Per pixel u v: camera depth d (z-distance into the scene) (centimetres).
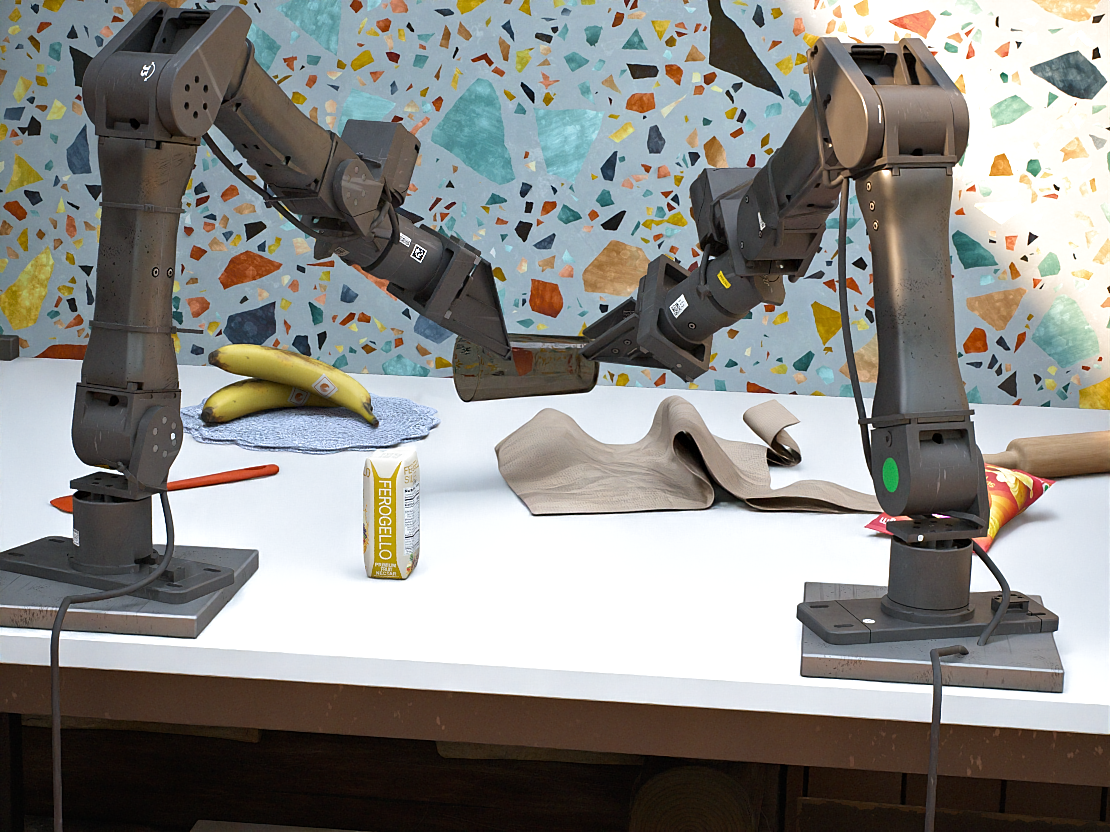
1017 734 160.1
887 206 166.2
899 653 161.7
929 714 159.5
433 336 263.1
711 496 207.5
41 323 268.6
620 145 255.5
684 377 205.2
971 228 252.8
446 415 243.8
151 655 165.8
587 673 162.0
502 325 207.3
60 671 168.1
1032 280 253.2
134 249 171.0
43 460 219.4
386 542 181.4
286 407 243.4
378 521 181.2
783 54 251.1
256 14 257.4
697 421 212.4
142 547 174.0
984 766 160.9
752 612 176.4
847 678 161.0
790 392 259.3
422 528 198.3
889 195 166.0
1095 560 193.6
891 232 166.3
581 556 190.8
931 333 166.3
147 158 169.8
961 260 253.7
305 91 258.6
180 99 169.3
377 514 181.1
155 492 173.2
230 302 265.2
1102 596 183.1
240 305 265.1
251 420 236.9
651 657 164.9
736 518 204.3
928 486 164.9
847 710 160.2
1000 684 159.7
